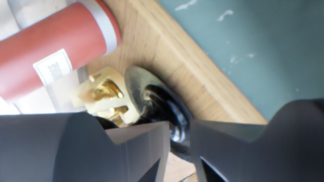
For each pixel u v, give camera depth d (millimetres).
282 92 272
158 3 287
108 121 342
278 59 280
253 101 272
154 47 303
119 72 440
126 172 51
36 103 641
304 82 273
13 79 330
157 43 293
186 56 273
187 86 294
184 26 293
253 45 284
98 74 497
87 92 436
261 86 275
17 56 324
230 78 278
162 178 87
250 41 285
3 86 330
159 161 82
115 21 336
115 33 343
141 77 365
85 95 435
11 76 328
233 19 291
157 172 79
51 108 701
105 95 458
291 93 272
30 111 670
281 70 277
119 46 380
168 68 304
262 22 289
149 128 73
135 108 436
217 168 61
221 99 262
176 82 308
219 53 284
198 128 80
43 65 333
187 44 275
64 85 631
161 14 284
